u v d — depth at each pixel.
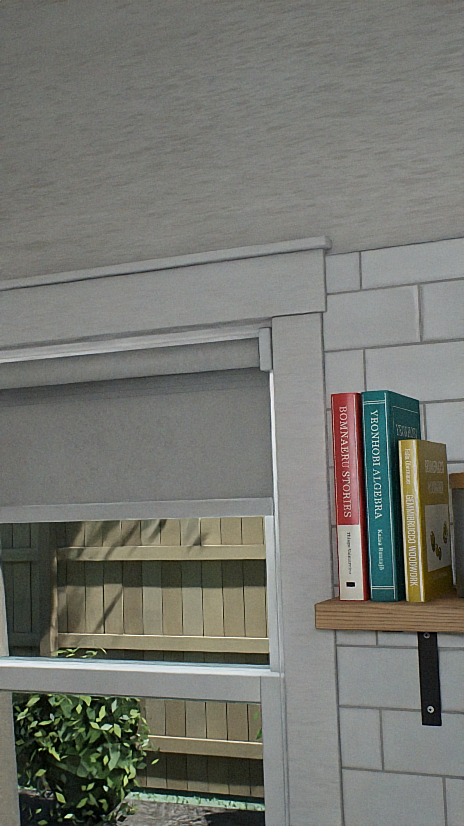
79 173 1.547
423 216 1.331
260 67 1.438
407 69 1.352
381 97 1.364
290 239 1.403
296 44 1.418
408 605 1.099
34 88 1.589
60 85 1.570
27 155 1.587
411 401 1.255
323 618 1.135
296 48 1.417
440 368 1.302
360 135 1.372
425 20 1.347
